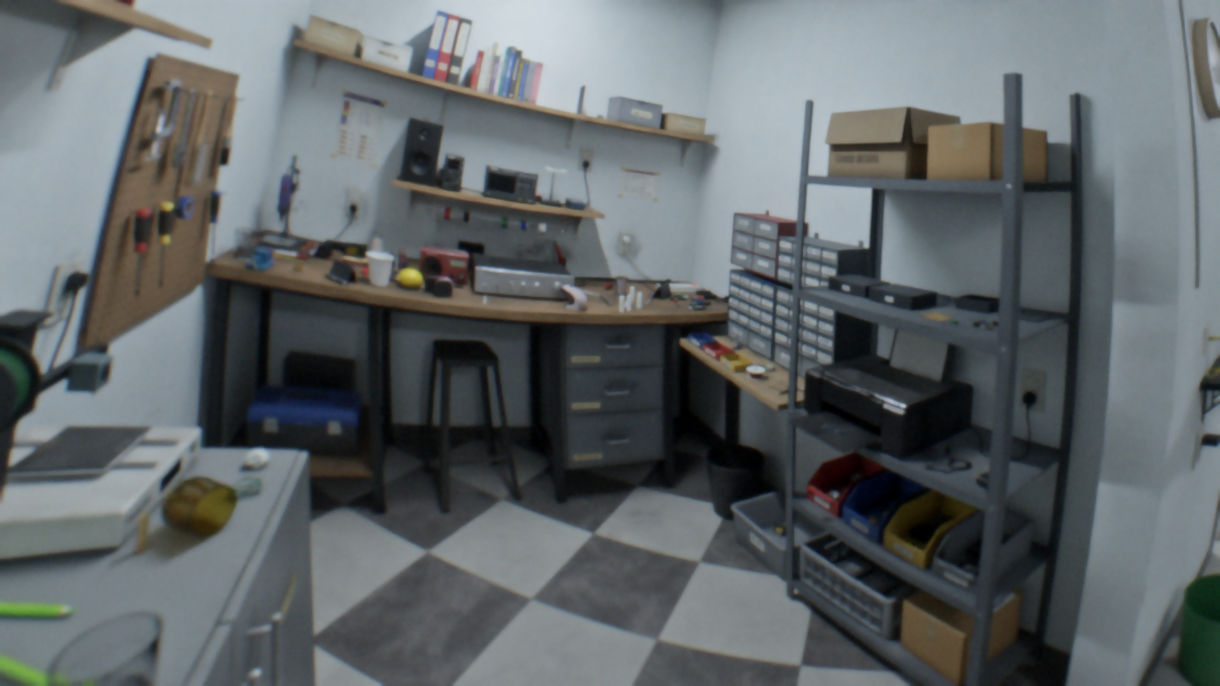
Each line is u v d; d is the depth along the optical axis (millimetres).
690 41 2928
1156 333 922
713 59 3015
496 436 1357
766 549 1229
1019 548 901
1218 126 1441
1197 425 982
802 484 1605
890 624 851
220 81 758
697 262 2573
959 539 953
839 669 757
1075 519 950
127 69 413
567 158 2264
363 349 1266
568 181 2238
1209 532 1088
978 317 1200
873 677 734
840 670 753
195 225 628
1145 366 909
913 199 1694
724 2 3116
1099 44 1395
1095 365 1107
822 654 810
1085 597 725
